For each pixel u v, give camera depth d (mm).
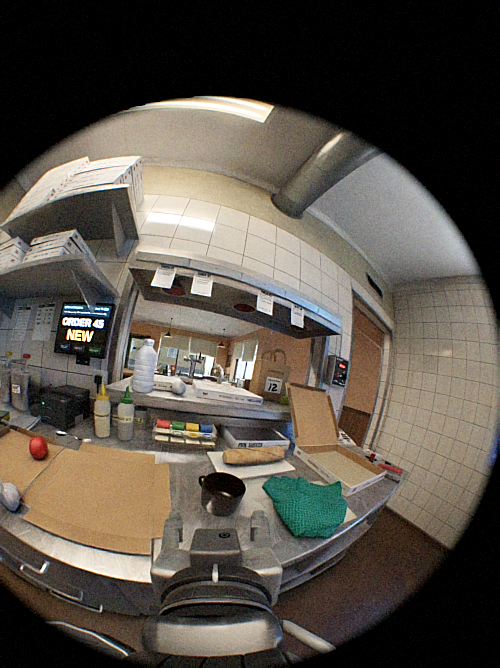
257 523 151
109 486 303
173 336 7560
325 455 665
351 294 966
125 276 639
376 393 1433
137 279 668
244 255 749
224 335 7733
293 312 708
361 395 1758
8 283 262
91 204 286
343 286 935
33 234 283
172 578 54
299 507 296
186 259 554
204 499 310
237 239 722
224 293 839
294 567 365
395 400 1236
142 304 4555
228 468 489
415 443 866
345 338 993
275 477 474
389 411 1300
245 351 6016
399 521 660
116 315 663
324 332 945
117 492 294
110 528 196
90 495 252
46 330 565
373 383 1585
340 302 942
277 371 1065
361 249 915
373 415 1434
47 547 89
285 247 788
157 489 344
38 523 114
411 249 450
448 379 541
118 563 134
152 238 626
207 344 7976
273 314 995
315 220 804
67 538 127
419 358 924
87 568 99
